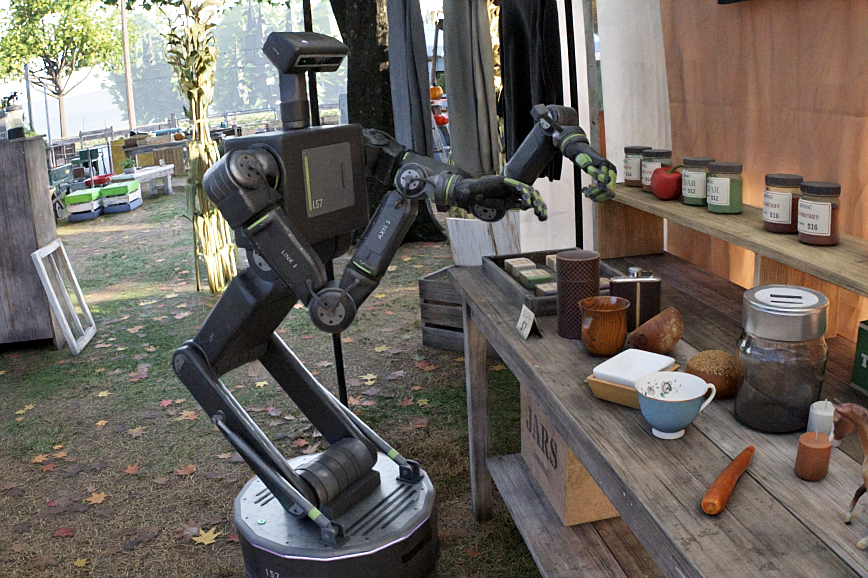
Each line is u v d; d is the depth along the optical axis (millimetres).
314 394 1899
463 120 2252
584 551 1543
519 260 1816
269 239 1379
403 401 2952
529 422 1883
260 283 1633
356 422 1907
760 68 1530
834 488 761
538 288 1574
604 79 2538
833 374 1074
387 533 1630
